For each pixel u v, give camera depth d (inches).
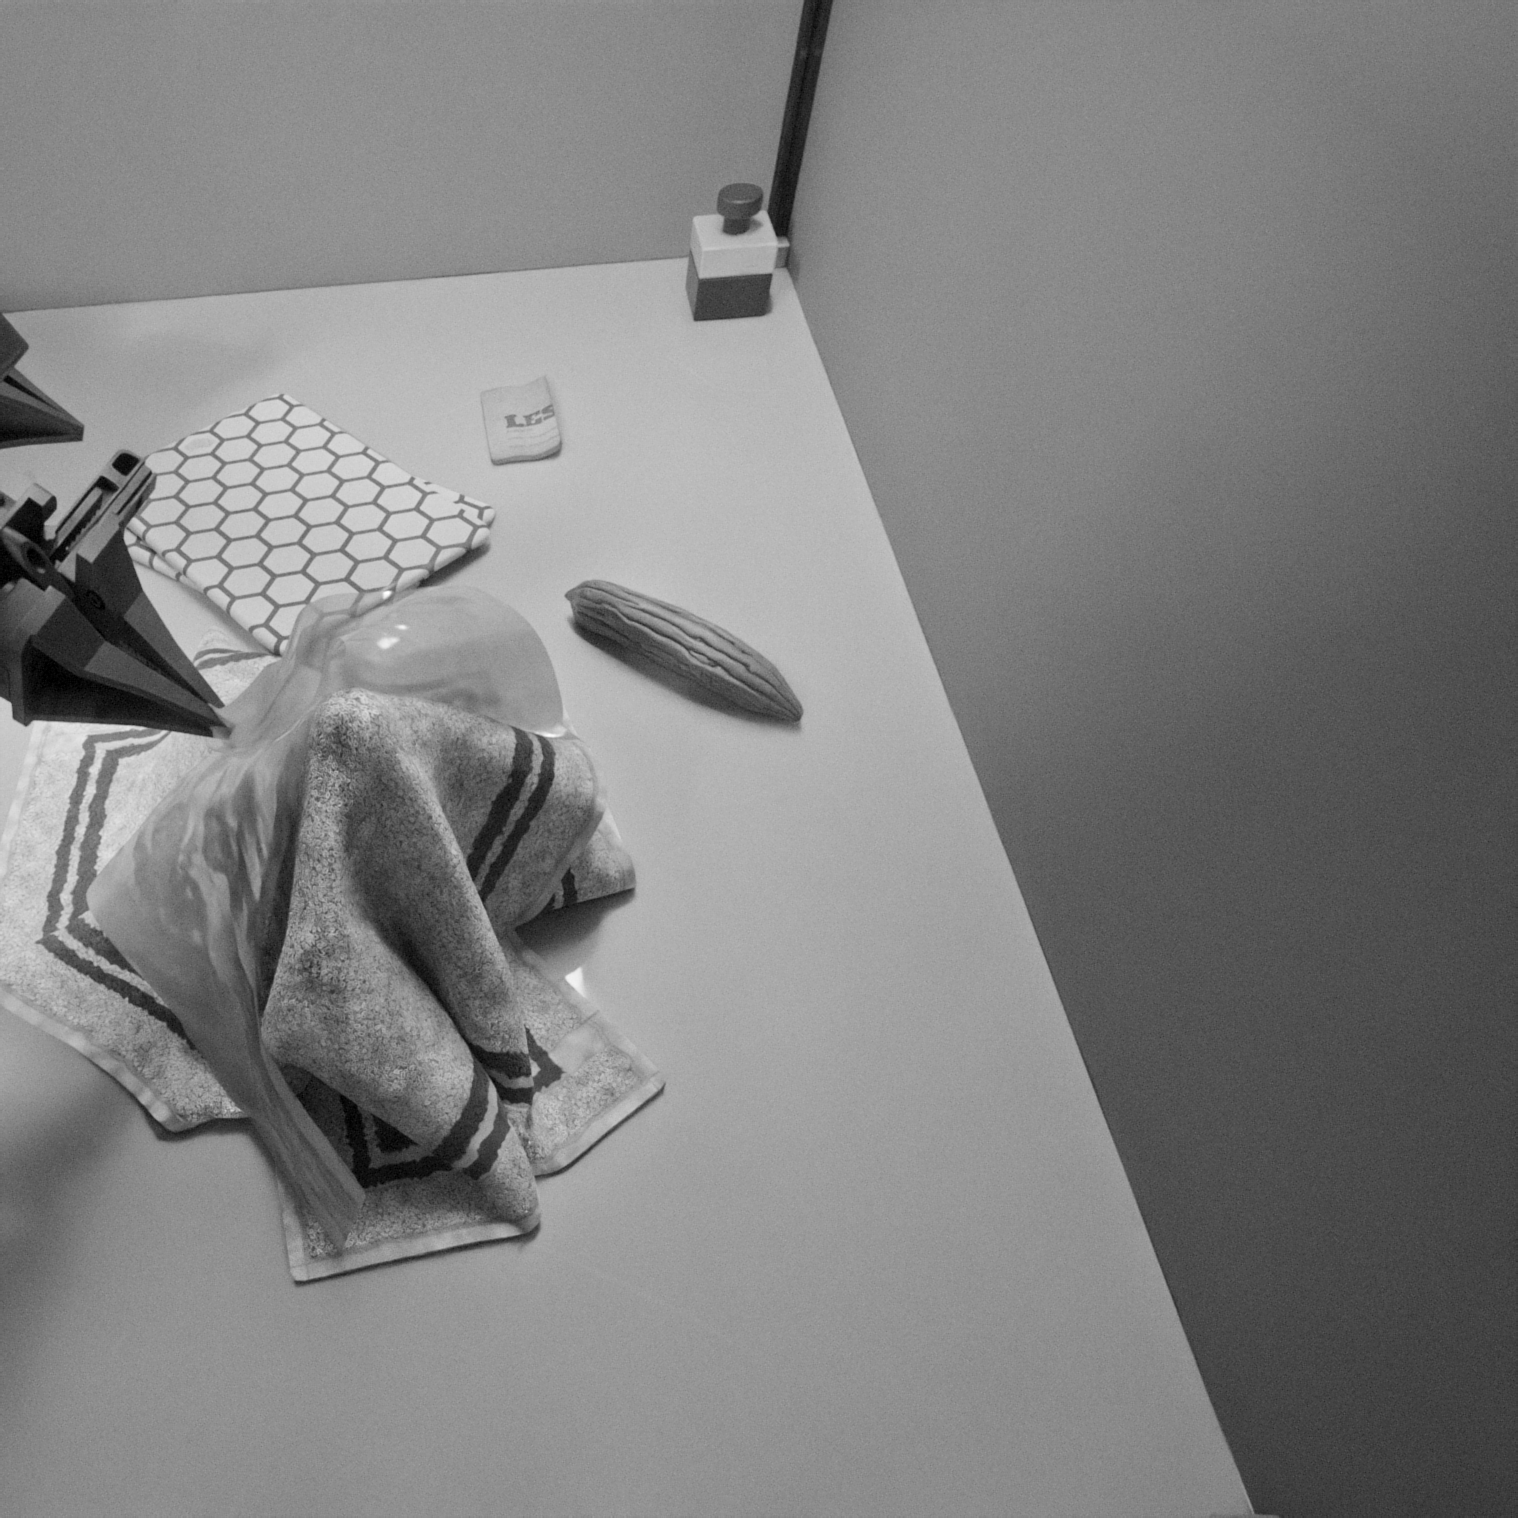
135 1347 15.96
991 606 20.14
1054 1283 15.51
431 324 33.04
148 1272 16.59
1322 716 12.00
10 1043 19.18
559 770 16.78
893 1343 15.21
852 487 26.72
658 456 28.11
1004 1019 17.99
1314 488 11.99
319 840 13.50
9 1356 16.02
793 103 29.99
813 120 30.05
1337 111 11.45
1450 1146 10.55
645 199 32.76
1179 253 14.19
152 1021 18.97
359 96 30.23
